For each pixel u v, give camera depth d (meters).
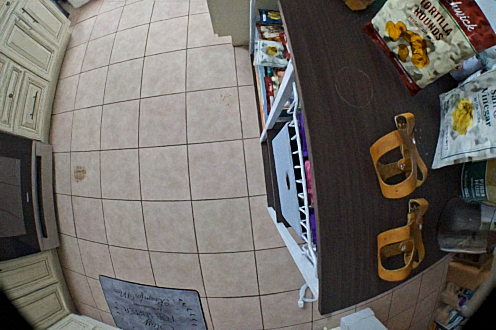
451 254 0.823
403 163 0.217
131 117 1.108
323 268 0.194
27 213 0.648
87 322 0.595
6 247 0.382
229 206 0.992
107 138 1.075
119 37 1.260
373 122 0.238
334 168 0.225
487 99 0.127
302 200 0.584
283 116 0.746
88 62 1.215
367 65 0.259
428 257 0.184
